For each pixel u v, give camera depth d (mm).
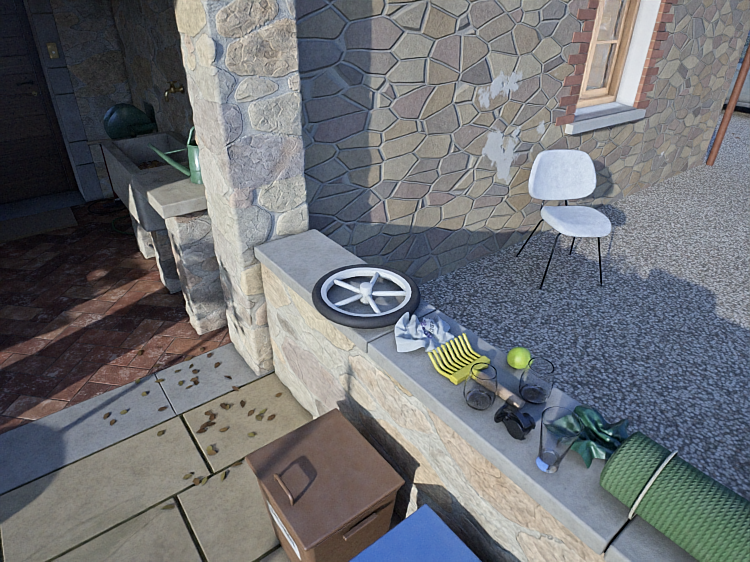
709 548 833
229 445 2036
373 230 2705
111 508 1763
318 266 1898
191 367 2454
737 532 814
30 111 4156
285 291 1963
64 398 2243
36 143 4291
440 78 2524
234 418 2169
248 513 1766
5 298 2976
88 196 4370
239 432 2099
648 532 956
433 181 2843
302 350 2011
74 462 1940
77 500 1785
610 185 4408
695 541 850
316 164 2272
